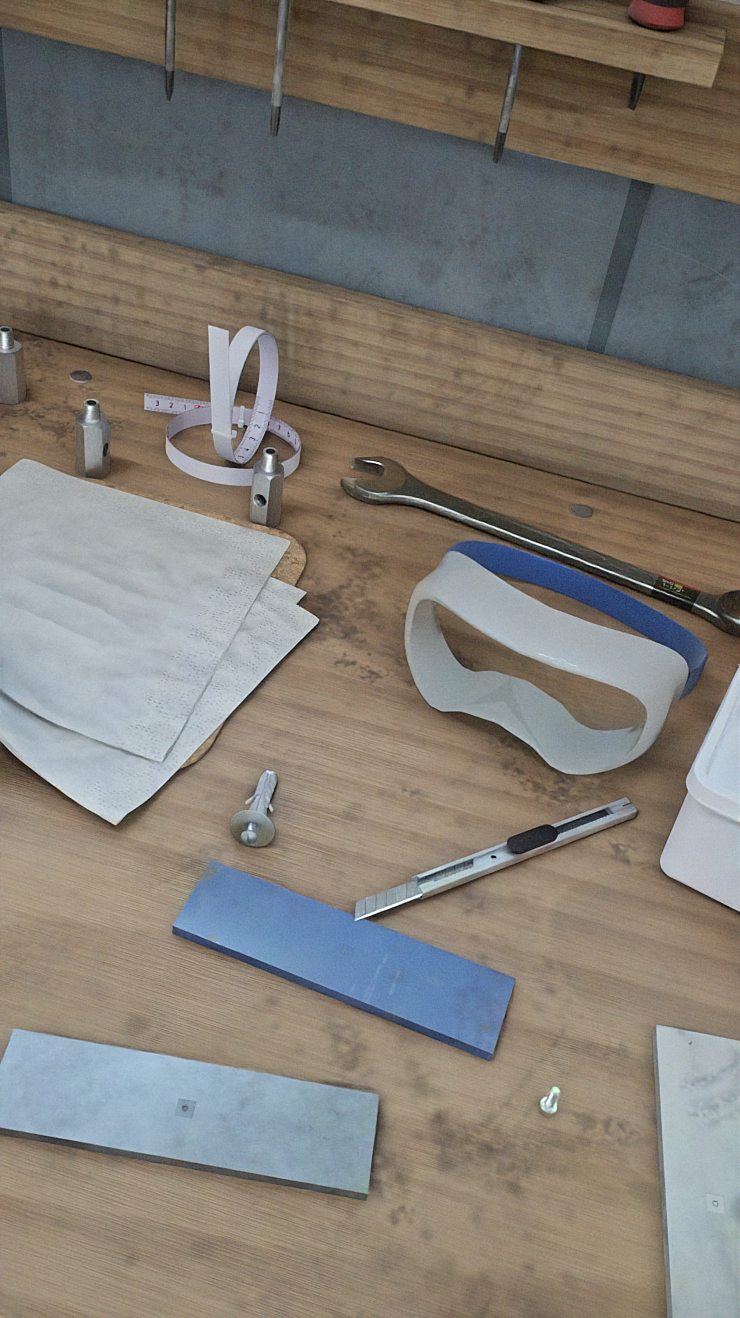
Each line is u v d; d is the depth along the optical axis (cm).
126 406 83.7
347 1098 46.7
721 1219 45.4
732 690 58.6
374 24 70.1
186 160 80.4
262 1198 43.9
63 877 53.2
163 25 73.1
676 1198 45.7
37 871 53.3
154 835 55.8
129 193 82.9
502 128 68.6
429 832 58.4
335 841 57.1
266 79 73.6
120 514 72.8
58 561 68.5
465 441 85.4
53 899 52.3
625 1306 43.0
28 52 78.5
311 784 59.6
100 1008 48.7
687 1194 45.9
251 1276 41.9
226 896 53.1
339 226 80.7
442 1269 43.0
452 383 82.8
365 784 60.2
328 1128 45.7
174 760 58.7
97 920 51.8
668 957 55.0
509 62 69.6
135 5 72.8
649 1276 44.0
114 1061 46.4
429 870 56.7
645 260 76.8
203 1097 45.9
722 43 62.9
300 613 68.7
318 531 75.9
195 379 87.9
